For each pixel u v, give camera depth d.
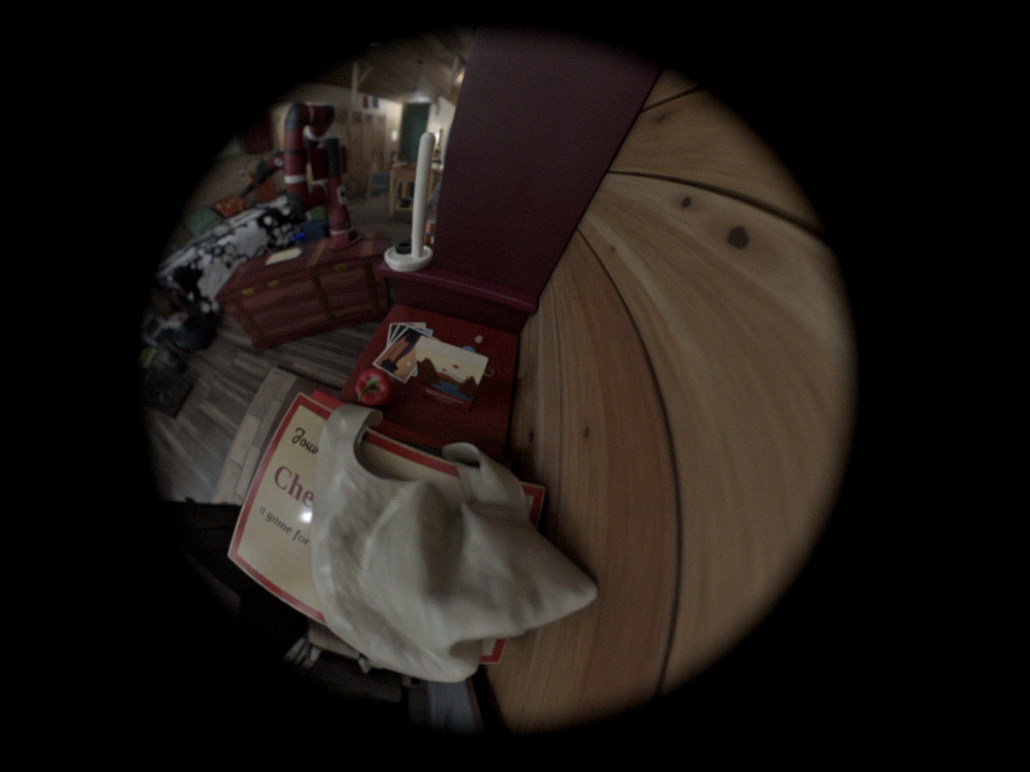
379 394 0.329
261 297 0.594
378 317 1.172
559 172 0.237
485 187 0.281
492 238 0.378
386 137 2.264
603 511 0.126
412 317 0.520
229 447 0.496
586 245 0.276
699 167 0.061
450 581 0.093
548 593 0.083
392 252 0.413
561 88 0.104
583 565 0.115
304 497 0.131
